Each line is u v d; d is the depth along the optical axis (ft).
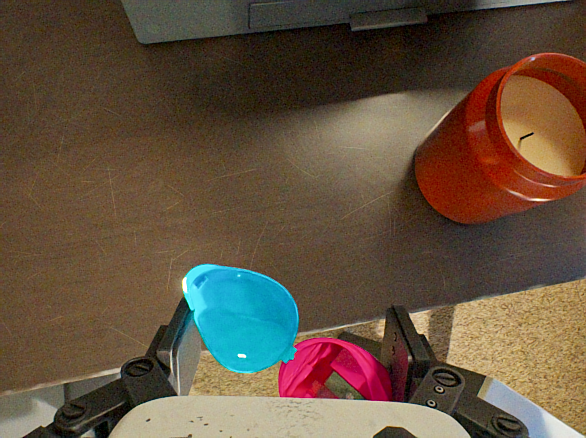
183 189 1.148
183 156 1.164
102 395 0.459
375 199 1.198
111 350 1.056
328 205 1.181
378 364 0.590
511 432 0.431
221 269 0.587
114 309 1.074
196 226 1.133
